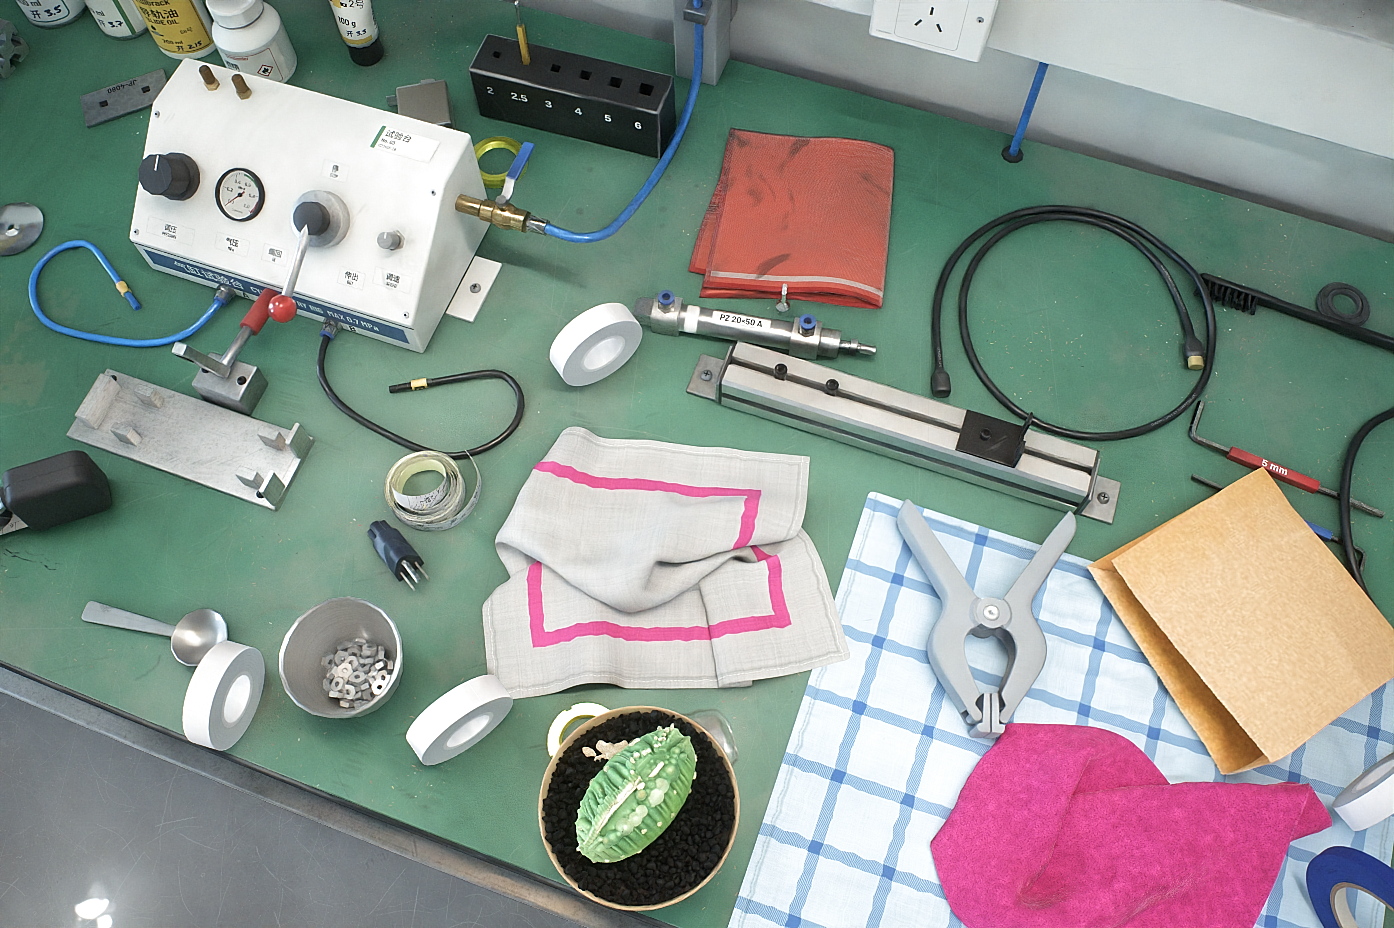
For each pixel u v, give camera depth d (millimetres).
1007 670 829
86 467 854
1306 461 902
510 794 804
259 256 922
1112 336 950
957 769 807
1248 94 843
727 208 995
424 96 1022
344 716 768
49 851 1572
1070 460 862
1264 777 802
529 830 794
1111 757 802
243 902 1546
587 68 993
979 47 850
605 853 668
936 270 977
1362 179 968
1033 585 827
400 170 888
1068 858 768
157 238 938
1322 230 992
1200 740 813
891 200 1002
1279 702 774
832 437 907
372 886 1554
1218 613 812
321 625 813
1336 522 881
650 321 944
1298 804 776
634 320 896
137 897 1548
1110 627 848
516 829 794
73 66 1082
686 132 1039
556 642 841
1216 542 845
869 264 969
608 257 985
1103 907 740
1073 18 840
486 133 1041
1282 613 814
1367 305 955
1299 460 903
